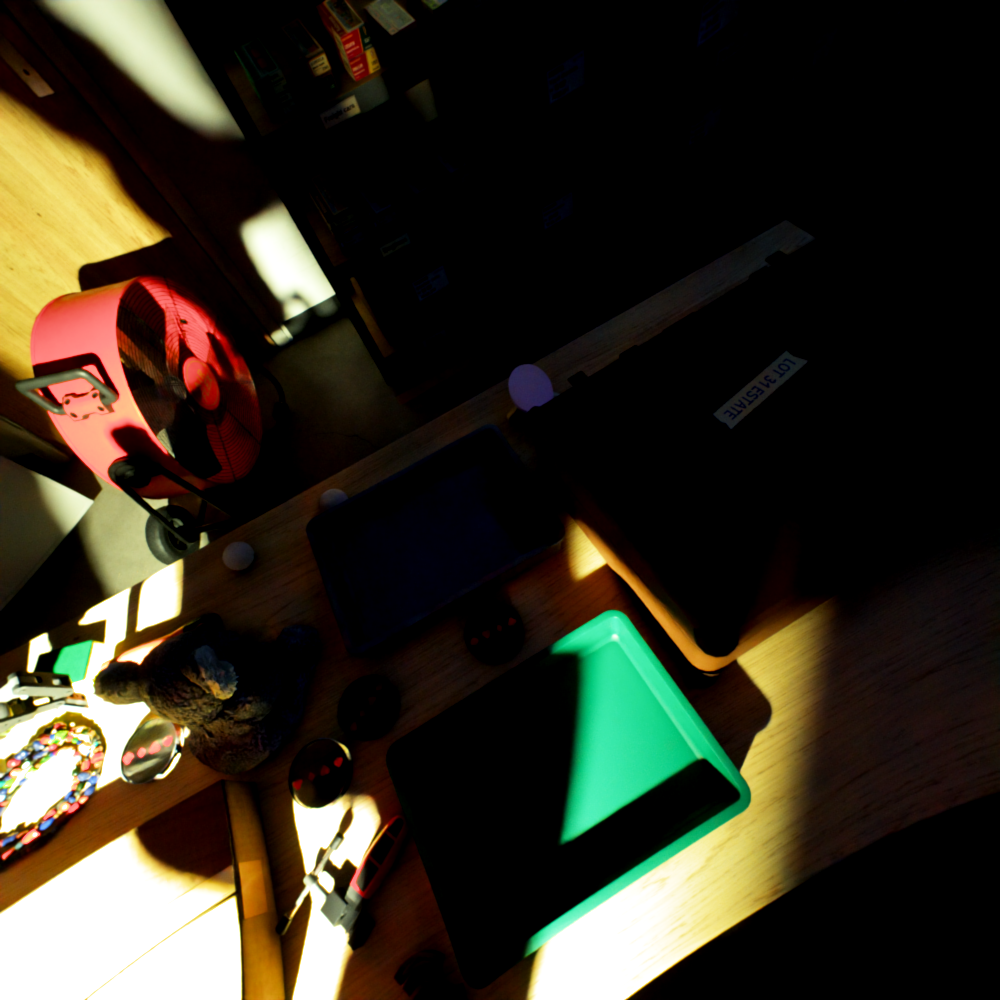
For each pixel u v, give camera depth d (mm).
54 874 698
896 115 2203
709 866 551
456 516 801
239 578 840
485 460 837
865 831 540
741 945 1180
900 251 661
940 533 647
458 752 649
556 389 874
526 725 645
